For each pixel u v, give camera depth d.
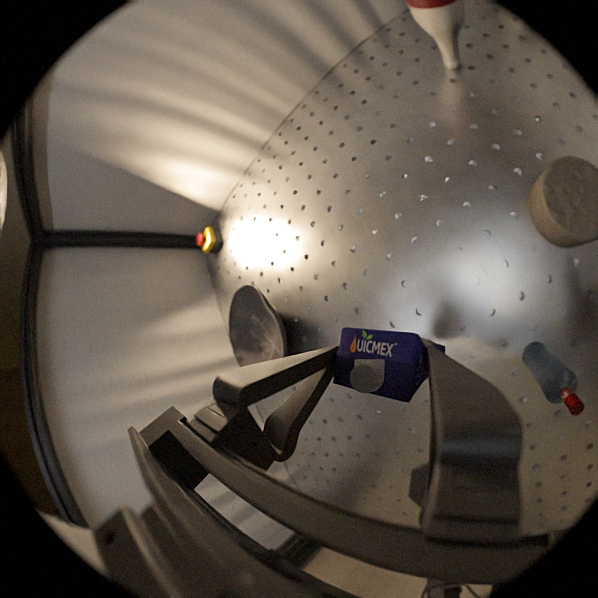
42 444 0.160
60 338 0.307
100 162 0.302
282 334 0.428
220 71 0.275
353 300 0.388
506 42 0.116
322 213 0.415
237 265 0.625
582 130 0.099
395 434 0.345
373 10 0.204
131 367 0.429
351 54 0.311
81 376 0.319
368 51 0.286
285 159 0.468
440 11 0.093
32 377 0.202
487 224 0.234
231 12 0.161
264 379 0.081
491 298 0.241
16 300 0.379
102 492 0.219
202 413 0.072
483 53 0.154
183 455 0.069
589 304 0.142
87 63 0.108
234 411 0.071
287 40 0.255
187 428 0.070
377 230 0.346
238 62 0.271
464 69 0.189
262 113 0.419
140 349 0.469
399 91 0.274
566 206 0.125
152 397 0.432
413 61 0.238
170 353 0.530
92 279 0.428
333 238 0.404
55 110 0.132
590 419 0.123
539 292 0.194
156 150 0.370
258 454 0.075
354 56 0.309
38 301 0.282
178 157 0.422
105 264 0.474
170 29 0.146
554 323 0.180
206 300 0.700
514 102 0.159
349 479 0.419
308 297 0.456
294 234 0.467
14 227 0.232
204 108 0.341
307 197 0.435
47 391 0.235
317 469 0.486
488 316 0.245
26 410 0.162
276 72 0.323
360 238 0.368
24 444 0.653
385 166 0.321
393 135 0.301
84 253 0.425
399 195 0.314
